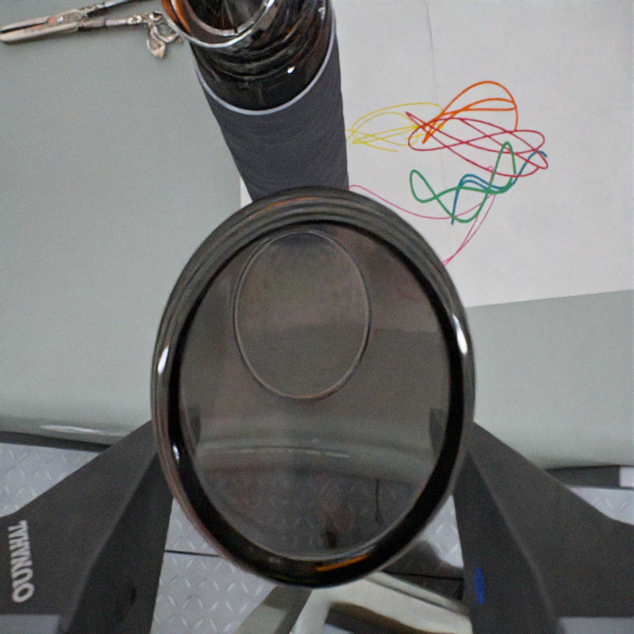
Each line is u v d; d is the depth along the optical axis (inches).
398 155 16.24
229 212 16.42
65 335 16.24
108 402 15.88
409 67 16.67
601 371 14.77
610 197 15.50
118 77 17.48
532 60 16.37
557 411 14.71
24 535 3.26
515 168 15.88
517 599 3.29
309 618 36.76
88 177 17.00
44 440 31.60
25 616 2.69
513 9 16.69
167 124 17.07
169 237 16.46
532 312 15.18
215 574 46.13
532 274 15.34
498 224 15.65
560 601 2.92
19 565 3.02
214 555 46.68
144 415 15.89
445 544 44.97
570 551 3.22
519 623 3.26
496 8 16.74
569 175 15.71
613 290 15.08
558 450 14.86
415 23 16.89
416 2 17.00
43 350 16.22
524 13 16.63
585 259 15.28
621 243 15.27
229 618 45.47
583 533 3.39
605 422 14.56
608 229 15.36
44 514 3.48
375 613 36.46
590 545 3.28
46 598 2.88
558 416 14.68
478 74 16.44
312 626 36.67
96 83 17.51
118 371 15.92
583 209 15.51
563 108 16.04
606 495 44.53
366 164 16.28
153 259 16.39
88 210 16.82
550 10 16.58
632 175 15.55
